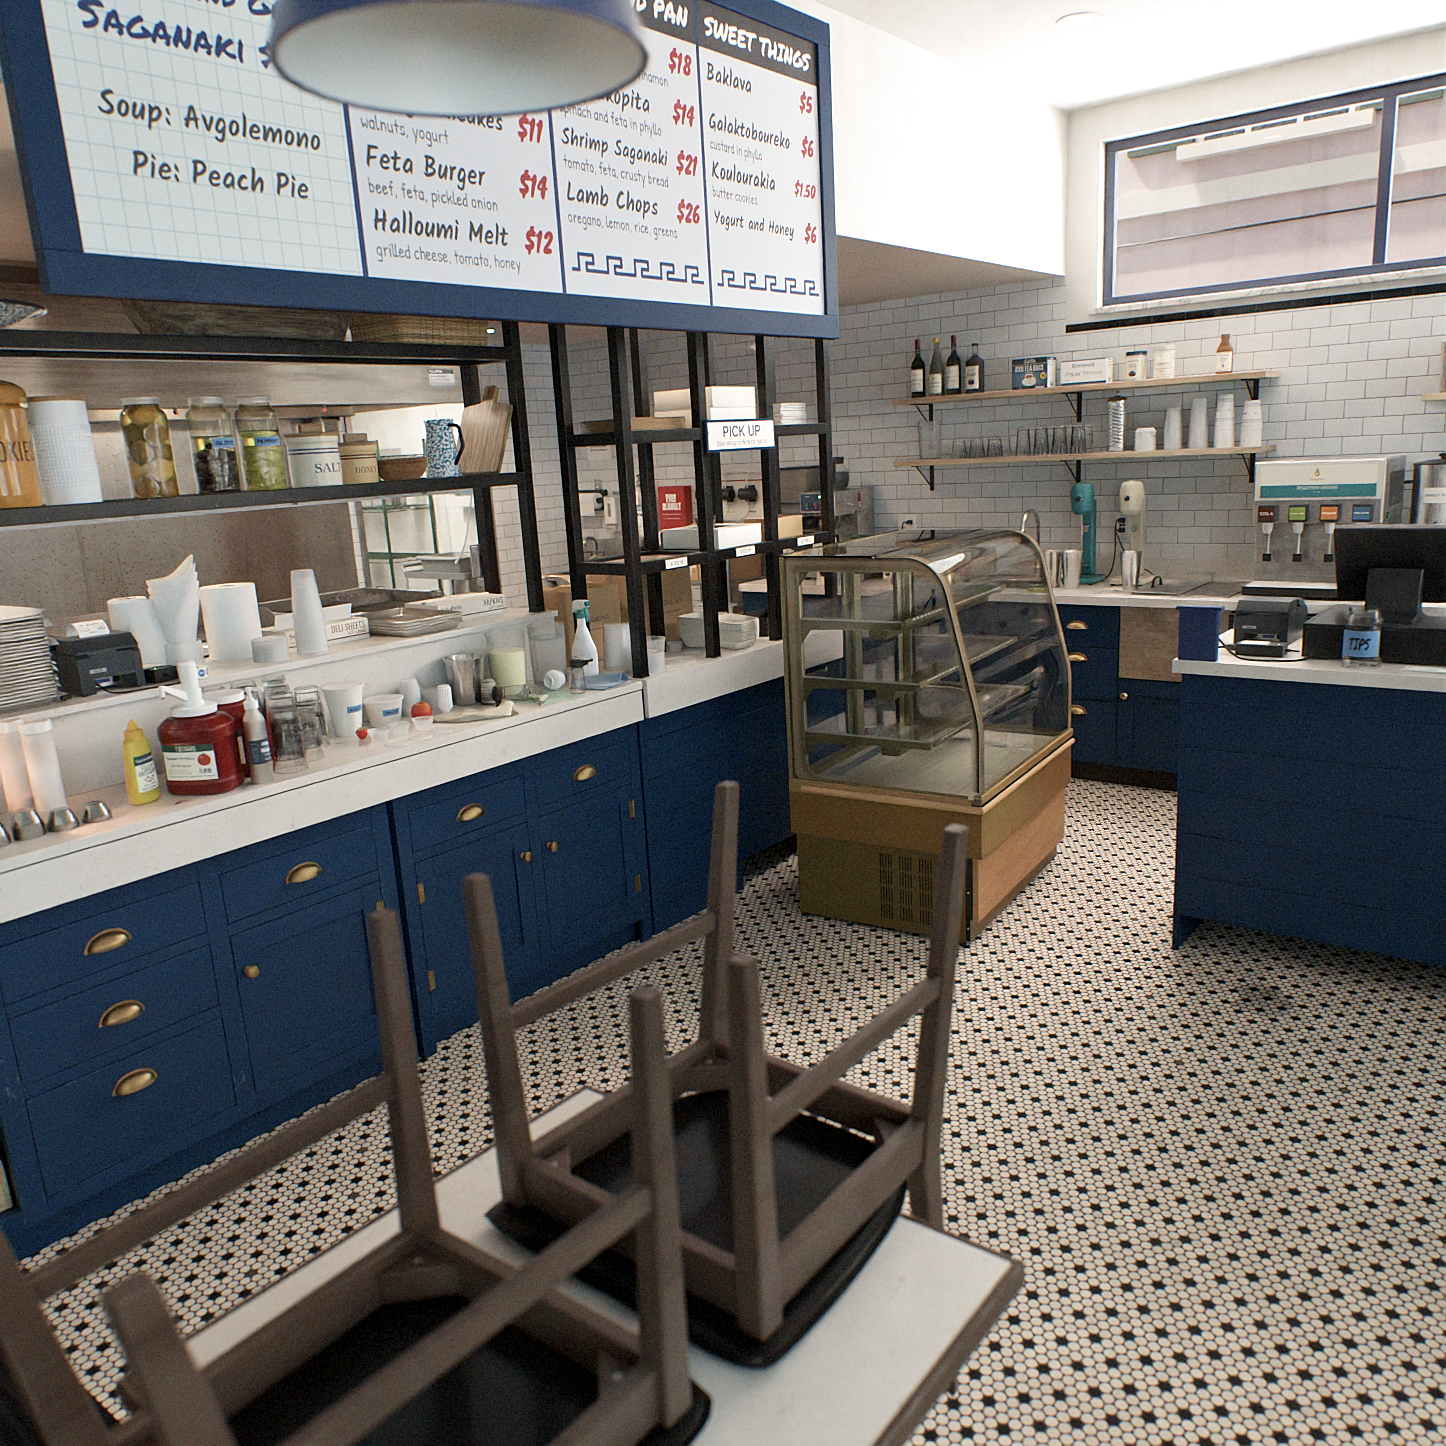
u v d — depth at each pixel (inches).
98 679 118.76
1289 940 150.02
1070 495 224.06
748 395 167.03
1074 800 210.77
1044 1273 93.59
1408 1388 80.65
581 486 319.86
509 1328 48.30
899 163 177.25
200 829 107.54
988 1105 117.28
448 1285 50.27
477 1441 42.86
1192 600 199.16
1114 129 216.34
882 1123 58.94
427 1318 49.32
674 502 296.89
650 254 133.12
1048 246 220.17
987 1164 107.88
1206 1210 99.91
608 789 151.72
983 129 196.27
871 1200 54.10
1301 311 204.03
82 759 113.22
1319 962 143.58
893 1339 48.34
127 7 87.27
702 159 138.29
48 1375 39.24
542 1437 42.81
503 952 140.74
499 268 116.67
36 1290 39.02
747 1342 47.26
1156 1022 131.53
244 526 247.88
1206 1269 93.00
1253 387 210.99
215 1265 100.19
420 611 152.71
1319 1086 117.26
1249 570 217.65
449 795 131.50
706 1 136.00
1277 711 135.72
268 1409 45.21
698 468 160.00
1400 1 170.19
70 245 85.50
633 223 130.52
